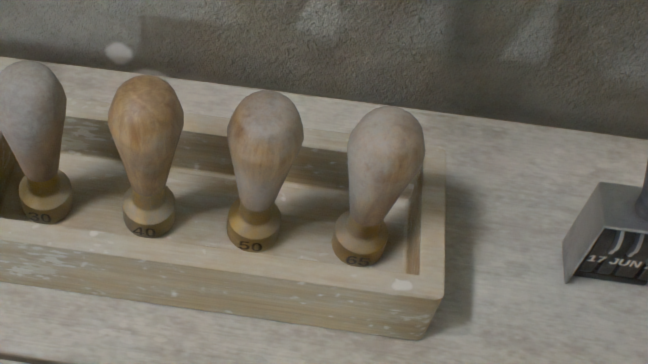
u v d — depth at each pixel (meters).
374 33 0.477
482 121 0.495
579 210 0.469
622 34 0.453
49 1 0.492
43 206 0.439
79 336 0.432
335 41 0.486
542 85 0.489
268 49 0.498
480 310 0.441
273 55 0.501
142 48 0.511
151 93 0.377
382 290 0.401
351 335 0.434
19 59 0.513
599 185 0.415
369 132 0.372
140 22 0.495
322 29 0.480
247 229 0.432
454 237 0.460
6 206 0.454
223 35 0.494
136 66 0.524
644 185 0.394
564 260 0.449
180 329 0.434
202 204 0.456
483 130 0.493
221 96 0.501
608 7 0.441
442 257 0.408
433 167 0.432
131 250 0.408
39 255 0.418
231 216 0.437
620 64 0.469
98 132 0.452
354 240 0.429
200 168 0.463
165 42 0.505
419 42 0.478
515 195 0.473
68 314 0.437
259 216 0.426
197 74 0.522
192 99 0.500
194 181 0.462
